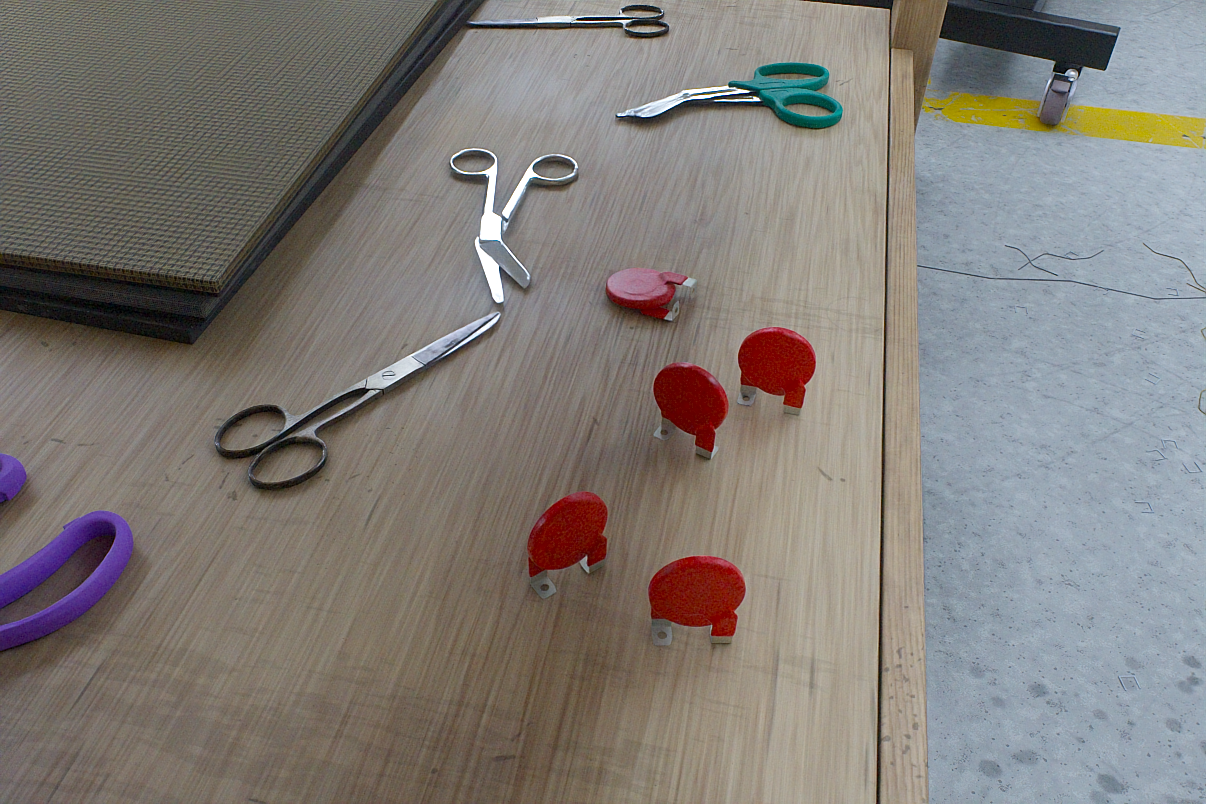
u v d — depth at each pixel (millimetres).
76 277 616
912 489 538
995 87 1239
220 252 617
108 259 609
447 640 466
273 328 626
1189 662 655
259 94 764
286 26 853
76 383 587
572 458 550
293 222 705
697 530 515
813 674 456
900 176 769
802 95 845
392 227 708
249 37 836
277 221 663
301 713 438
